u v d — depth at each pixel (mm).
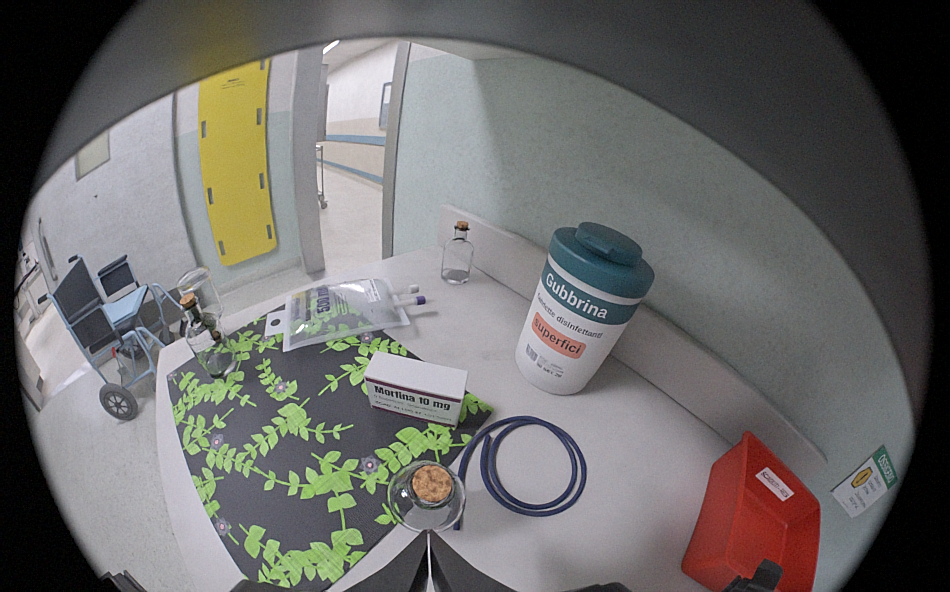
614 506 184
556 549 153
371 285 325
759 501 146
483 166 417
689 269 256
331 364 266
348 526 145
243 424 180
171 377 175
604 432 253
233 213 1273
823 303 117
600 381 315
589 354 243
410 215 614
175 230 924
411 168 548
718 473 182
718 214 205
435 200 533
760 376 206
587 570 135
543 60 261
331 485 168
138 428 512
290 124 1241
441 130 445
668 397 303
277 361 250
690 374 272
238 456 154
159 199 726
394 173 593
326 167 5614
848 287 79
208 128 799
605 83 228
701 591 86
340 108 4208
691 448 235
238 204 1272
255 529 112
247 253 1506
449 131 433
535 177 362
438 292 411
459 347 326
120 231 527
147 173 562
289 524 129
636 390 308
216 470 133
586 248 215
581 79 245
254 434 177
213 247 1275
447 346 324
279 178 1444
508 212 421
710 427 261
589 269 198
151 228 751
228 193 1170
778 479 130
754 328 205
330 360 270
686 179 218
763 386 203
